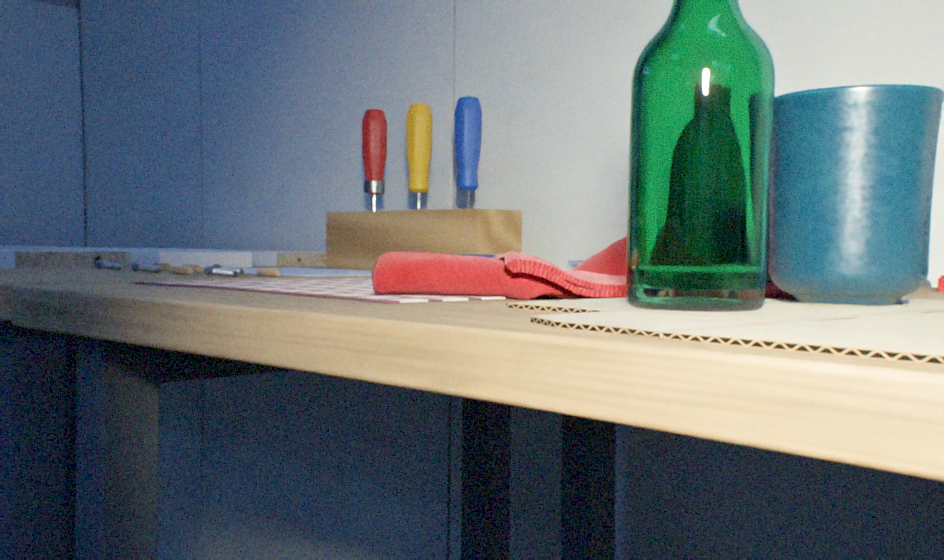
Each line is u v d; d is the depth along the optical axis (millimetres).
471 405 1185
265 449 1681
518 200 1262
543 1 1226
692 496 1094
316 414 1578
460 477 1350
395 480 1446
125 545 730
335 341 473
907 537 938
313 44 1557
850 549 975
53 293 691
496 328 408
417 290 617
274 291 658
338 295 617
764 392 317
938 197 910
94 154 2090
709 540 1082
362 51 1473
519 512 1275
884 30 941
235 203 1727
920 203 522
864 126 512
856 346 321
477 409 1178
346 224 1305
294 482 1624
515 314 490
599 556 1075
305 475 1602
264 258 1358
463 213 1150
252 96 1680
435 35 1362
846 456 299
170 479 1906
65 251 1161
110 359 716
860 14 956
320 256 1384
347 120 1503
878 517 955
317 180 1561
